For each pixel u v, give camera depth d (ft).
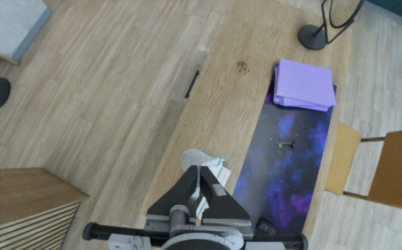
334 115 1.928
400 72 4.670
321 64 2.093
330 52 2.132
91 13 5.542
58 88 4.880
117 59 5.039
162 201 0.419
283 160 1.825
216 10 5.364
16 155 4.424
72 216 3.657
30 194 3.020
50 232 3.094
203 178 0.549
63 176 4.252
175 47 5.065
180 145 1.903
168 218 0.369
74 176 4.247
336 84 2.021
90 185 4.181
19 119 4.687
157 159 4.291
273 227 1.611
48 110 4.719
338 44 2.160
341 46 2.152
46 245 3.070
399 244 3.549
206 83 2.073
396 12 4.771
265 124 1.927
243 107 1.986
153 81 4.815
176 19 5.324
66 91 4.844
